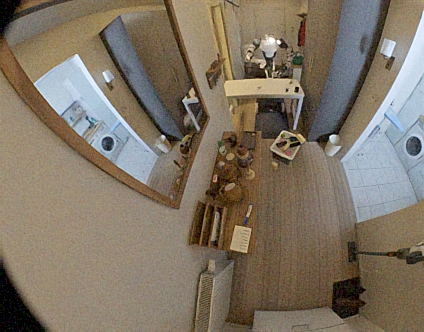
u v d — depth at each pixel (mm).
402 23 345
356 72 1012
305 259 1071
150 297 224
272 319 591
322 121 1665
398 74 591
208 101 844
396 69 596
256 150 1025
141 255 267
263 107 2432
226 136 1149
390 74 679
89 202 157
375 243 774
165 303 270
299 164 1811
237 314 747
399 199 1180
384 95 813
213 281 535
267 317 624
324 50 1087
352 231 1142
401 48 467
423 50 577
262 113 2572
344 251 1025
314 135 1913
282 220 1383
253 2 2425
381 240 713
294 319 557
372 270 663
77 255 87
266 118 2468
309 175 1688
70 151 124
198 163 735
